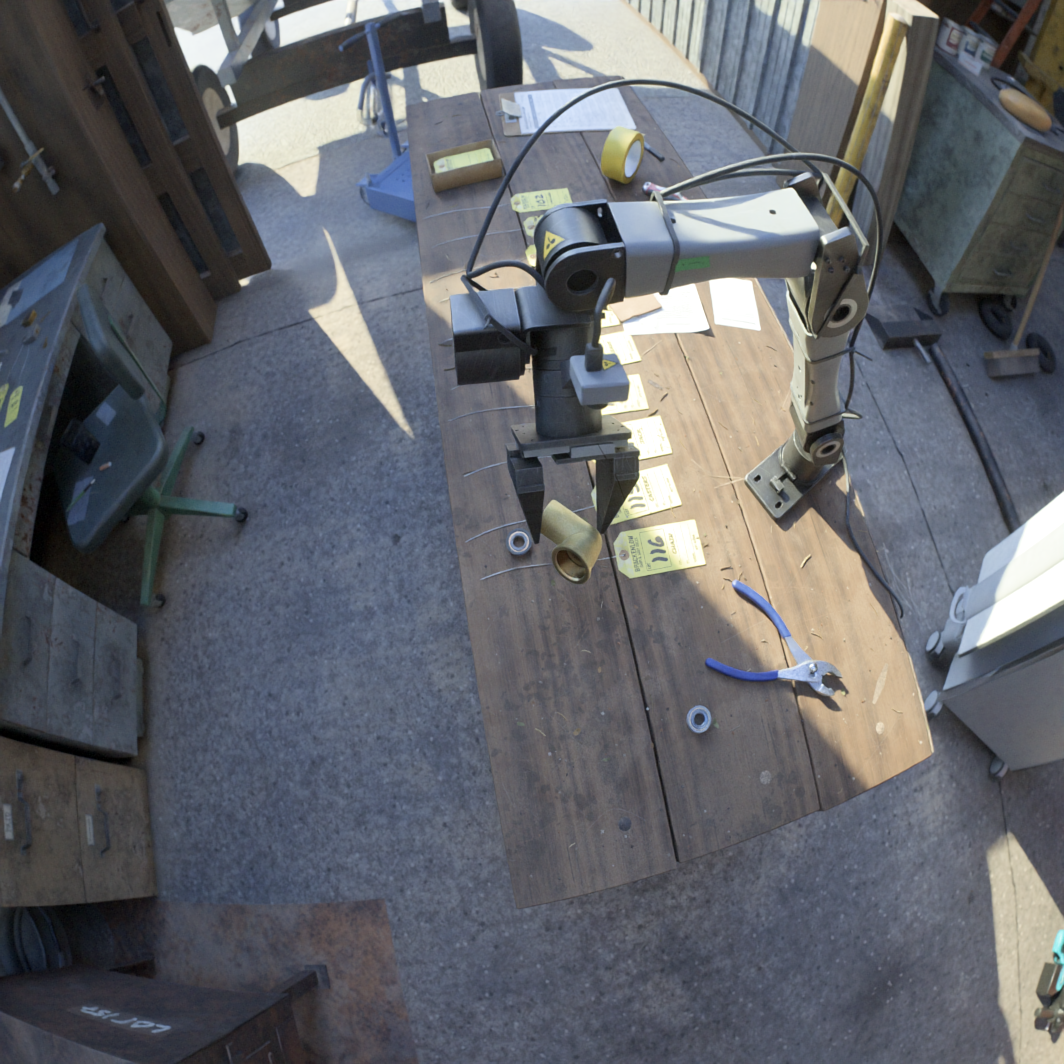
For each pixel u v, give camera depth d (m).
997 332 1.891
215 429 1.901
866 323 1.941
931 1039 0.976
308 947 1.257
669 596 0.718
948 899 1.155
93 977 0.871
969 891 1.149
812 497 0.757
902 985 1.078
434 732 1.480
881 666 0.659
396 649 1.570
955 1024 0.976
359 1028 1.166
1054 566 0.862
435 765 1.447
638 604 0.716
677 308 0.895
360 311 2.056
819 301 0.415
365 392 1.905
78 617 1.212
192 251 1.917
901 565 1.565
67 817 1.010
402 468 1.782
